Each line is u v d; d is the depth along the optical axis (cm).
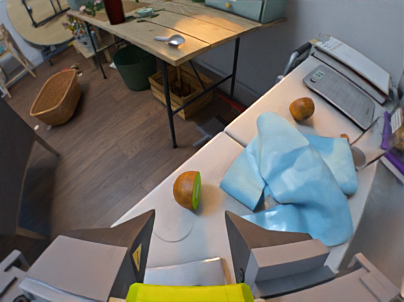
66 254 5.2
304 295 5.1
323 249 6.4
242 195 24.2
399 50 41.4
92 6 75.8
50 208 89.5
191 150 116.4
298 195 21.0
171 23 58.0
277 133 25.2
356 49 57.0
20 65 164.6
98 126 125.9
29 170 102.4
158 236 23.4
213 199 26.6
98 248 6.0
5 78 156.9
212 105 138.2
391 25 38.3
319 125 35.1
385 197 25.8
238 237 9.0
